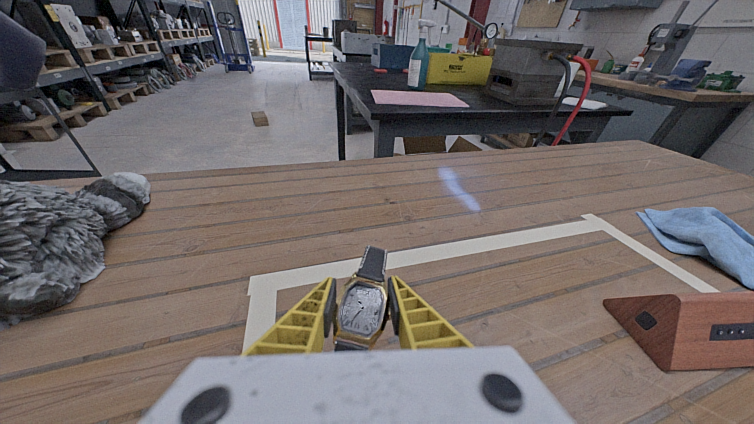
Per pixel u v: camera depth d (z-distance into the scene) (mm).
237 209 413
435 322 91
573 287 324
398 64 1694
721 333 240
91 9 3885
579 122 1011
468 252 364
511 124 929
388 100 855
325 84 5819
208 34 6986
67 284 256
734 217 493
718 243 360
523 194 516
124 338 239
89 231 302
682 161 735
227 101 4031
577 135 1125
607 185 574
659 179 620
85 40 3047
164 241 344
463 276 327
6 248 226
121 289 281
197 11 7298
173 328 249
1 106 2289
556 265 354
